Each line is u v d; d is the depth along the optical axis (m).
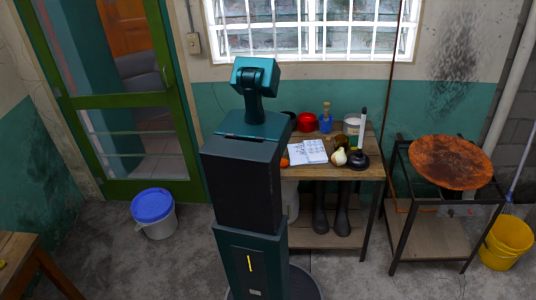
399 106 1.934
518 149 2.060
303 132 1.946
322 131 1.917
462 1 1.505
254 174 0.899
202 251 2.283
